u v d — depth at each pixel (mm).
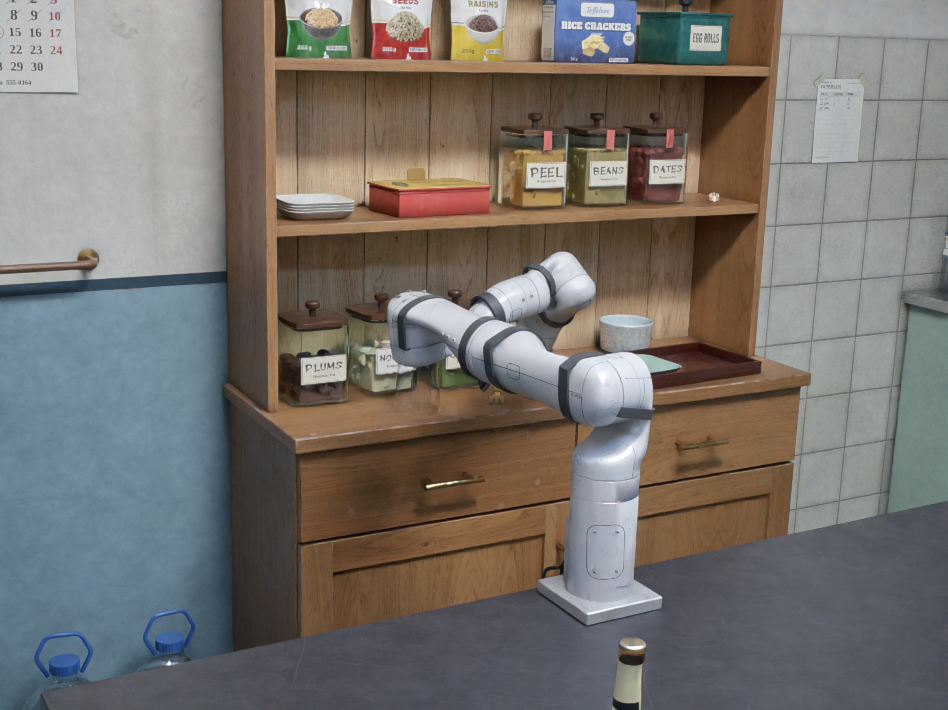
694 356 2842
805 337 3262
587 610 1718
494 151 2711
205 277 2488
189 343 2502
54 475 2433
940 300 3282
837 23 3097
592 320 2927
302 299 2578
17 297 2329
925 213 3368
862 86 3166
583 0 2577
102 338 2419
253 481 2471
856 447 3439
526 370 1767
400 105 2586
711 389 2629
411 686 1542
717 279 2954
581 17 2584
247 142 2326
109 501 2496
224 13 2374
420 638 1665
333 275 2598
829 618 1757
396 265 2661
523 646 1651
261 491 2434
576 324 2908
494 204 2673
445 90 2626
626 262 2936
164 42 2354
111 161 2356
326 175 2544
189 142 2416
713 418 2669
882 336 3393
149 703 1486
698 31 2673
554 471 2505
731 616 1754
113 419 2464
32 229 2316
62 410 2413
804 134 3114
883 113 3221
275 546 2390
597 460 1704
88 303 2392
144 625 2587
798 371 2766
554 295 2193
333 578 2331
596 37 2608
